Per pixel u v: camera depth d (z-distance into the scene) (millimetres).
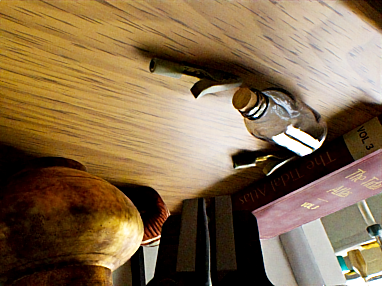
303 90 308
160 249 114
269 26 238
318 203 481
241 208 465
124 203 292
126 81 255
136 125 302
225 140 354
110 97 266
